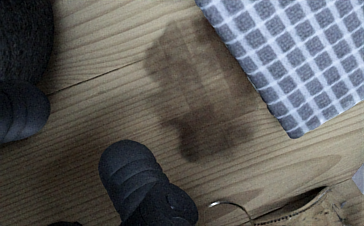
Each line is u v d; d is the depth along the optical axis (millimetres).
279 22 191
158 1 238
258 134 289
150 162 117
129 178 110
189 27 248
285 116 217
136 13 237
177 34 248
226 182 298
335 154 313
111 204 281
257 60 198
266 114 284
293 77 208
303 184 316
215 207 304
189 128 273
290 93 211
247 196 308
